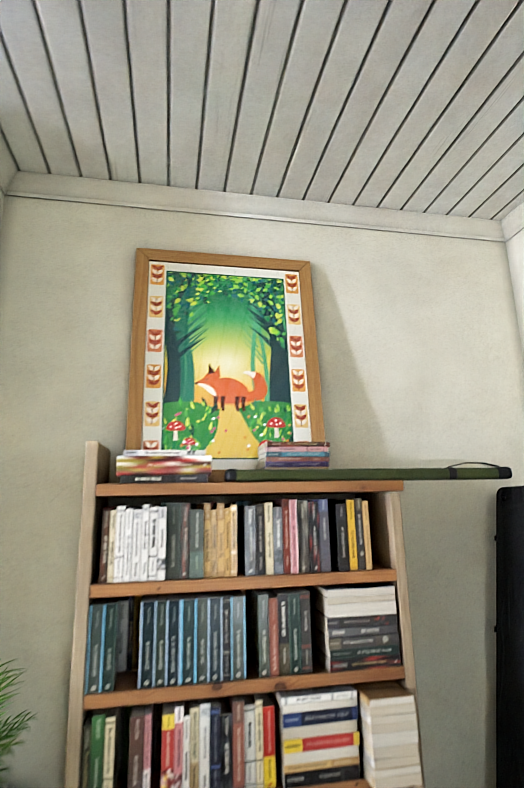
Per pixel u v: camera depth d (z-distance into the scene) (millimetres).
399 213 1723
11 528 1290
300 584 1137
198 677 1059
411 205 1694
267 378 1467
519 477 1618
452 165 1497
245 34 1066
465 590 1491
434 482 1555
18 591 1259
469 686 1424
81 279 1487
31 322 1427
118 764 1099
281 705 1078
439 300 1722
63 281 1475
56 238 1503
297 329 1544
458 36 1082
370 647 1137
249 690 1063
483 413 1649
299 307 1573
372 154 1442
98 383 1423
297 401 1460
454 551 1513
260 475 1183
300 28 1055
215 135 1354
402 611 1169
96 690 1013
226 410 1408
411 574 1470
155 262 1527
